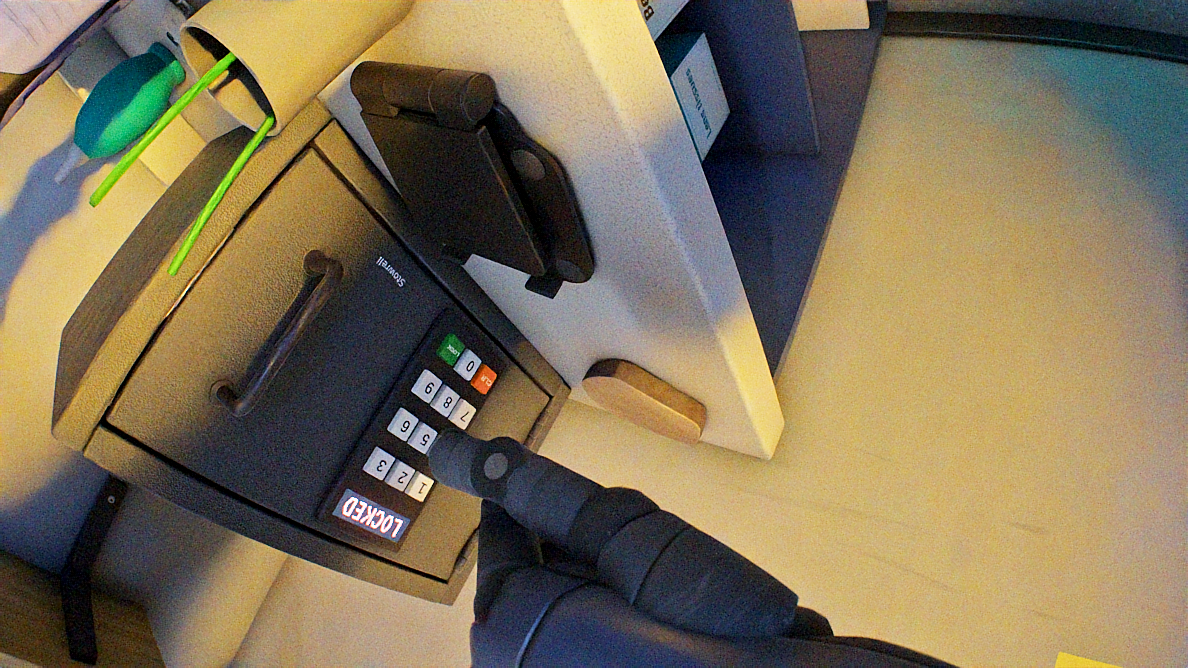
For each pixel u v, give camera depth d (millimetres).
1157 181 399
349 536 319
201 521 484
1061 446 331
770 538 396
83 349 207
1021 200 470
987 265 448
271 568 564
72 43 107
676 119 207
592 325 349
